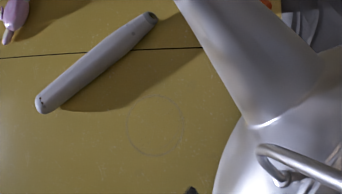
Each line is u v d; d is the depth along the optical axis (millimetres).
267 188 115
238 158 146
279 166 115
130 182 317
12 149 382
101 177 330
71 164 345
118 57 329
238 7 109
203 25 117
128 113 329
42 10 396
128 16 346
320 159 103
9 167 380
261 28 112
